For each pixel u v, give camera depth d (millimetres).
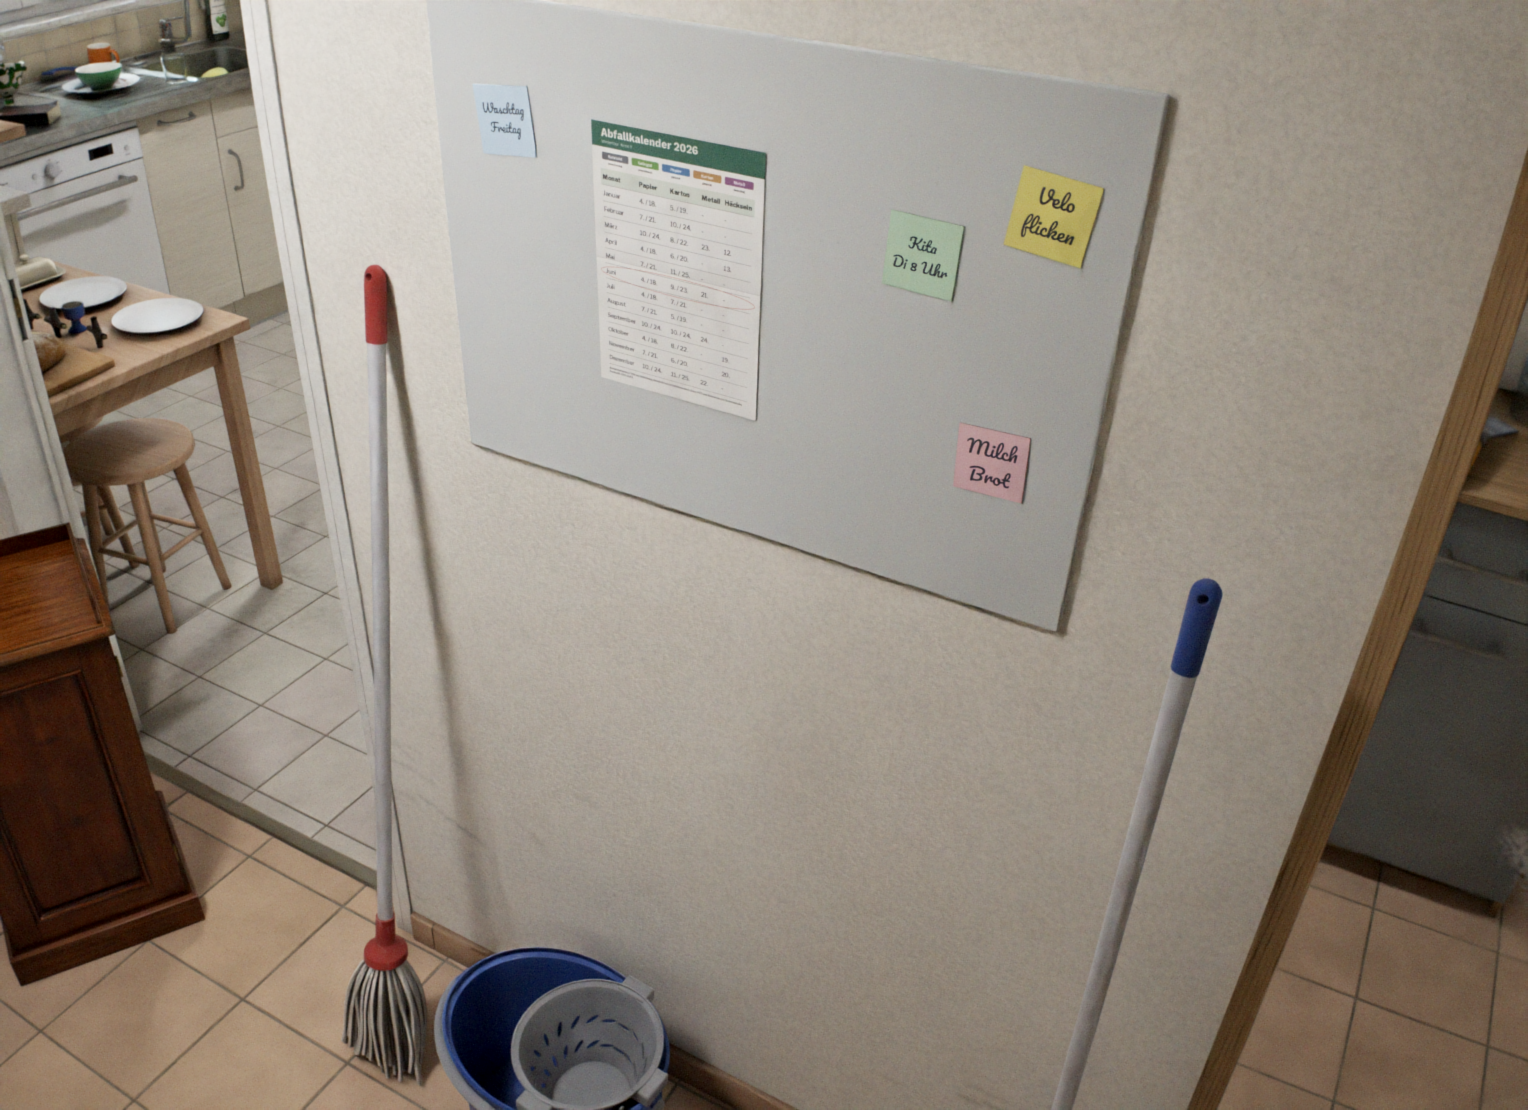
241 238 4431
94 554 3054
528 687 1848
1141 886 1460
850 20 1151
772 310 1327
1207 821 1372
